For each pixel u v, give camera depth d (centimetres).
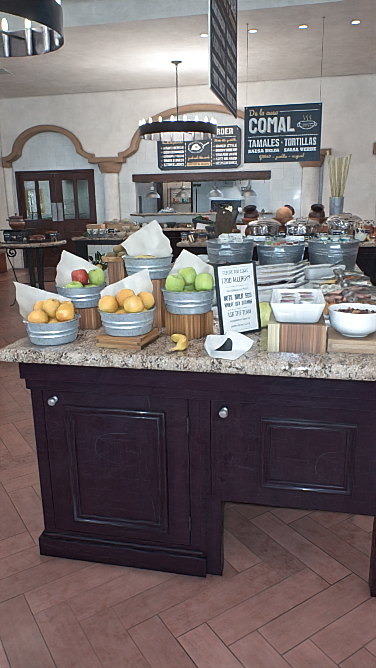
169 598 191.2
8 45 360.7
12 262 1160.4
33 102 1061.0
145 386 186.5
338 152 963.1
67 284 212.6
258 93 966.4
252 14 613.9
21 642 173.2
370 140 946.5
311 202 985.7
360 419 173.8
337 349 177.5
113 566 208.5
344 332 178.3
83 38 692.0
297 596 191.0
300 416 178.0
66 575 203.9
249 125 676.1
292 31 679.4
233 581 199.0
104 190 1069.4
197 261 209.7
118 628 178.2
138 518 203.2
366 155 954.3
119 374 186.1
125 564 207.7
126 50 751.0
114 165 1045.9
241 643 171.2
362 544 218.8
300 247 388.3
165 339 197.8
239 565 207.7
